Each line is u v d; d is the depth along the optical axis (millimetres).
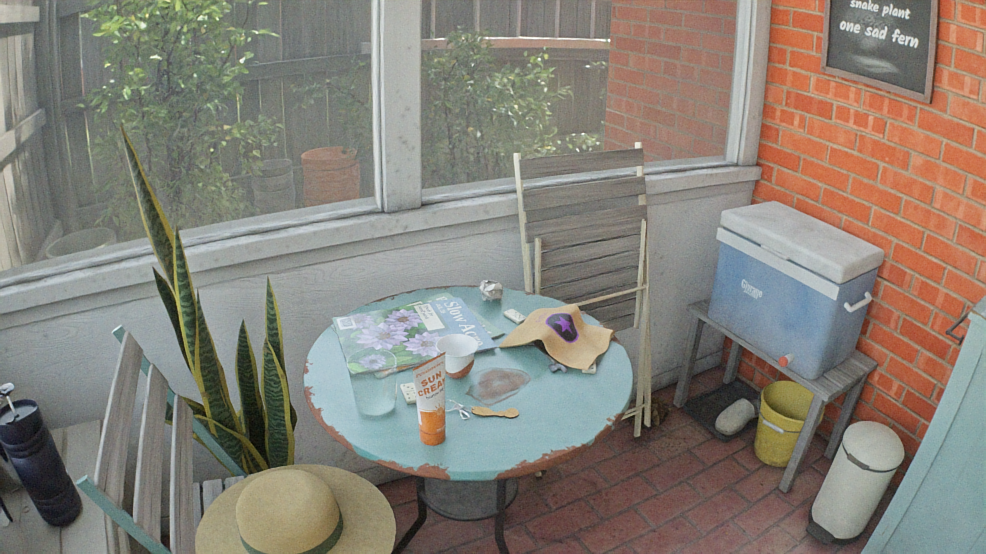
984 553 927
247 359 1292
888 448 1346
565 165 1582
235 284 1317
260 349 1409
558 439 908
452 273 1591
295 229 1338
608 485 1772
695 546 1525
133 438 1314
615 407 981
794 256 1541
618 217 1689
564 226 1610
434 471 843
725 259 1785
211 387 1133
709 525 1595
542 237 1575
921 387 1515
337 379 1032
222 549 937
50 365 1136
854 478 1377
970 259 1307
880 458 1327
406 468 850
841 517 1426
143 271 1165
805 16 1659
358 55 3500
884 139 1519
